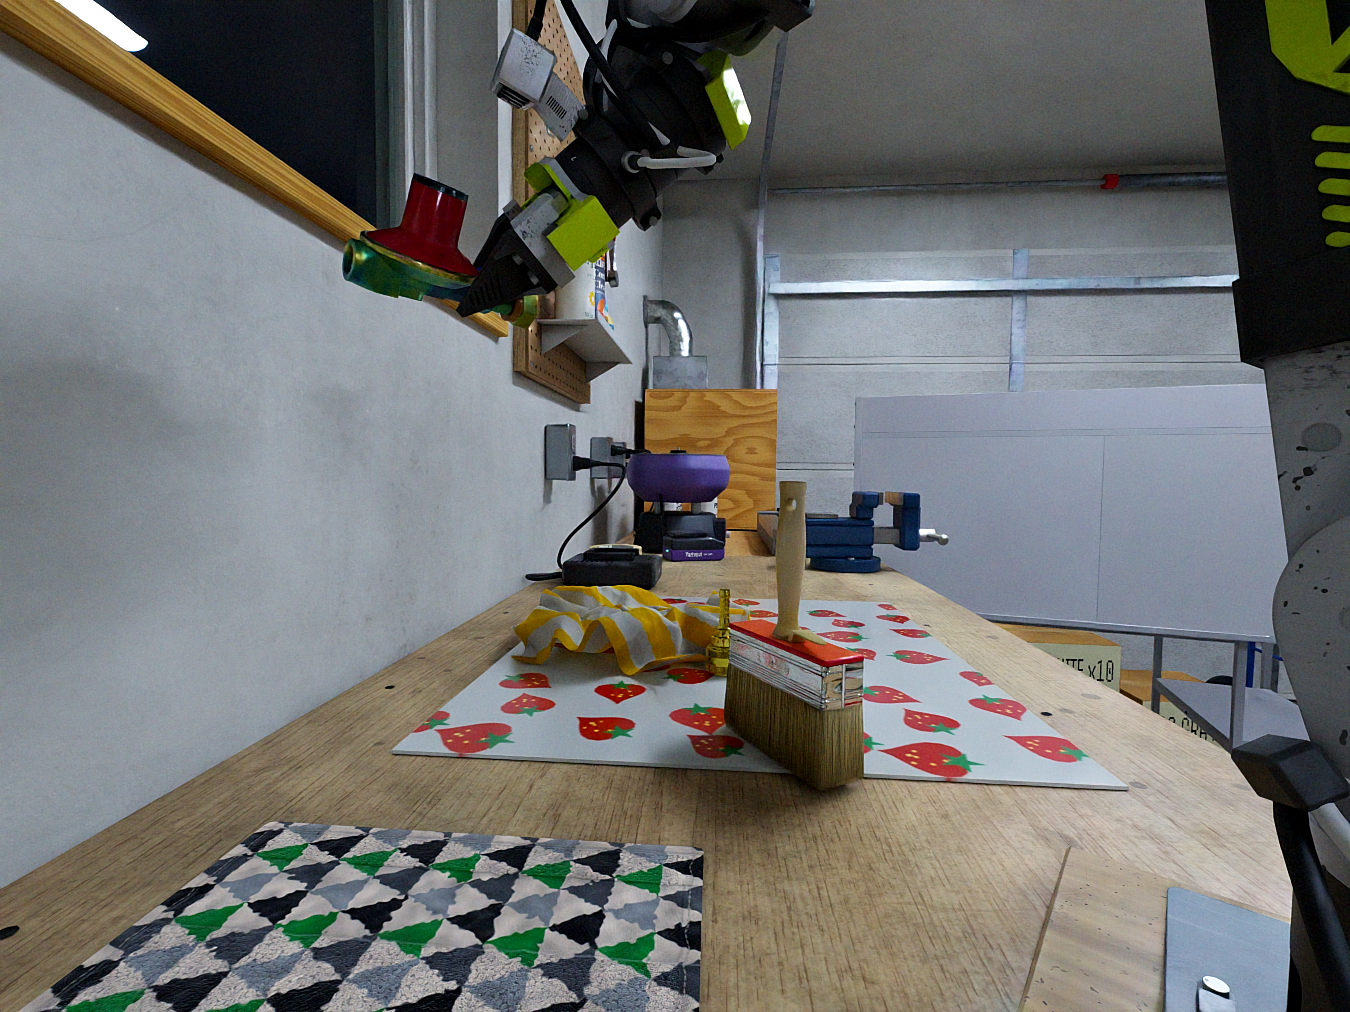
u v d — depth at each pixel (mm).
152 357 357
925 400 1705
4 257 283
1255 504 1458
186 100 360
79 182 316
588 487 1531
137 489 349
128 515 344
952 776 372
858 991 220
